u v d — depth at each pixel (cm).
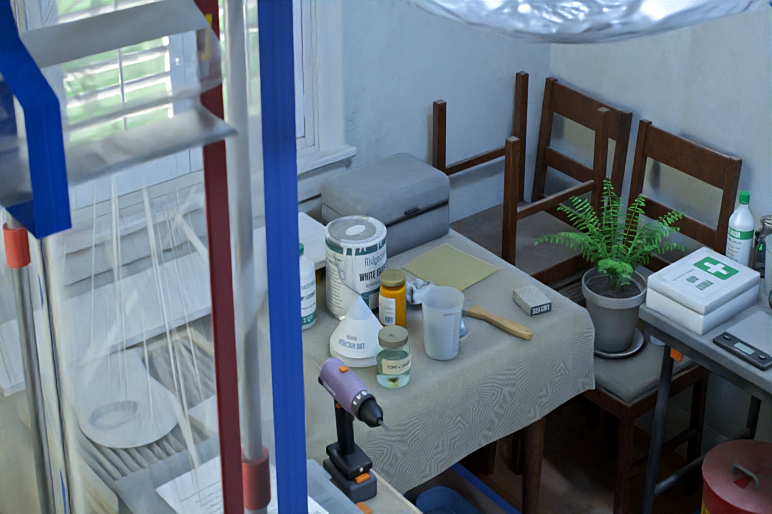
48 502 240.2
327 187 376.2
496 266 369.4
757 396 318.0
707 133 394.4
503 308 349.6
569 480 421.5
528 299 348.0
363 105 394.7
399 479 315.4
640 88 412.4
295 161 149.4
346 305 341.2
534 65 438.9
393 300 334.4
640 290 388.2
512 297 354.6
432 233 382.1
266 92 143.9
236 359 152.2
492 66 425.9
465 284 360.4
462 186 433.1
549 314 346.9
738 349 321.2
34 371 230.1
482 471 416.9
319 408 309.3
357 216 347.9
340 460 271.9
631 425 376.1
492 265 369.9
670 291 334.0
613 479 421.9
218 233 145.2
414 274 365.3
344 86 385.2
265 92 143.8
